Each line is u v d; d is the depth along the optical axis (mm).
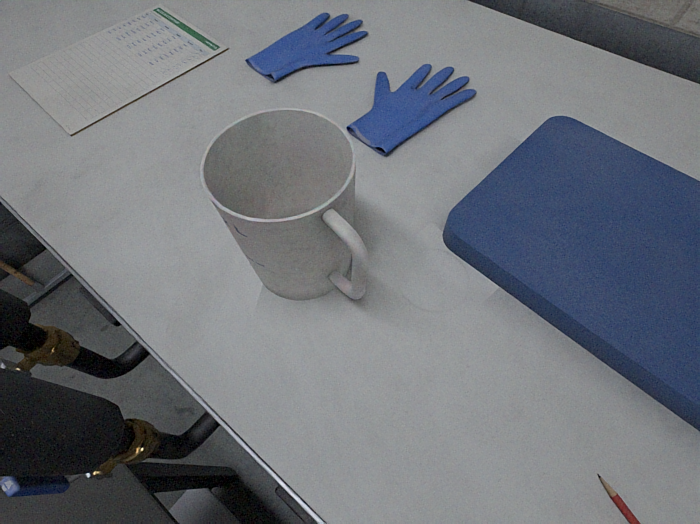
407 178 542
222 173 369
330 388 403
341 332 433
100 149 581
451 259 476
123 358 619
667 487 353
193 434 561
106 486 596
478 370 409
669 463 363
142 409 1501
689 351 379
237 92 641
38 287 1697
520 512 345
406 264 474
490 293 453
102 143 587
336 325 437
